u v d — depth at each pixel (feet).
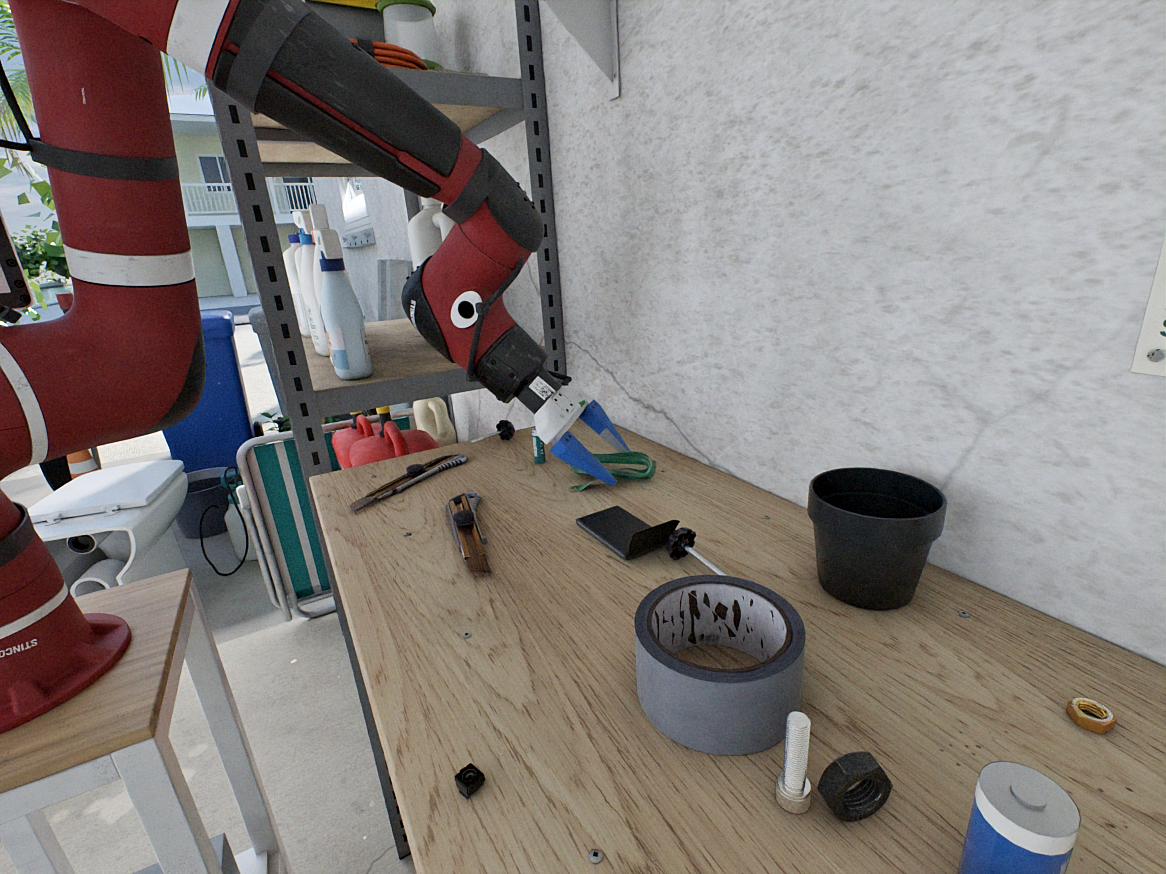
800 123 1.667
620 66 2.325
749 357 2.049
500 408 4.539
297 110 1.498
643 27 2.157
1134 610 1.223
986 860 0.756
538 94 2.861
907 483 1.507
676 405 2.493
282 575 5.737
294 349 2.590
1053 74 1.148
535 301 3.529
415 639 1.413
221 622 6.156
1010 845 0.721
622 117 2.386
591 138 2.617
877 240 1.541
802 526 1.836
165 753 1.911
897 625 1.358
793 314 1.838
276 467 5.307
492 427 4.824
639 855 0.886
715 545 1.756
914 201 1.436
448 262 1.982
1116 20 1.054
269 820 3.211
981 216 1.314
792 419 1.937
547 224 3.059
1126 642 1.248
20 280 1.931
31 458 1.774
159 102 1.816
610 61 2.333
